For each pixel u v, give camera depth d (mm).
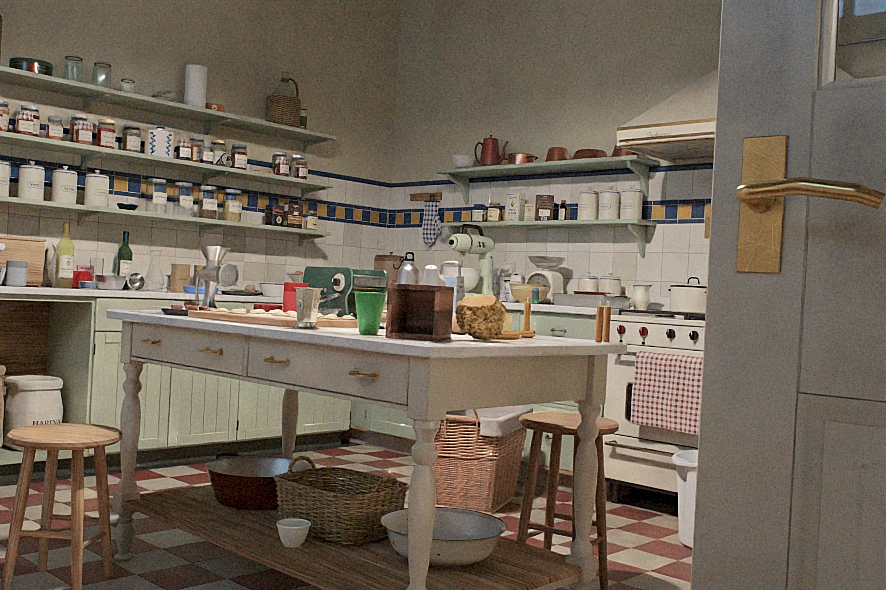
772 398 847
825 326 819
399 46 6133
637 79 4844
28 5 4361
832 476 817
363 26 5911
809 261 830
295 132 5260
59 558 2944
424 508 2021
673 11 4709
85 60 4576
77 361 4231
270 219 5204
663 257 4691
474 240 4985
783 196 792
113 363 4220
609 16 4980
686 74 4645
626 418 4074
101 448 2755
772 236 848
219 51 5137
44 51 4425
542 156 5264
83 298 4117
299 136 5395
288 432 3432
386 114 6090
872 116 799
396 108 6131
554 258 4875
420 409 2020
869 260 796
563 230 5134
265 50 5363
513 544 2673
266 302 4851
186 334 2711
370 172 6007
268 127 5140
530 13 5363
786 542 834
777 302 847
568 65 5159
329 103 5731
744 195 809
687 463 3442
